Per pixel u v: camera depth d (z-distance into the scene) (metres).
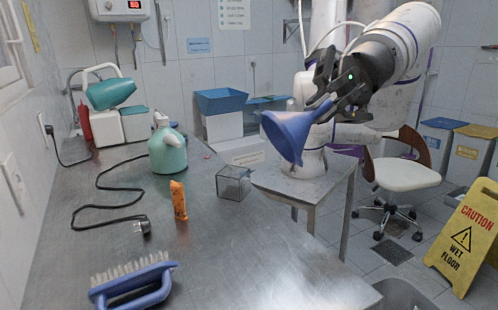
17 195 0.603
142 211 0.792
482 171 2.445
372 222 2.155
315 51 0.628
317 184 1.059
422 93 2.906
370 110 0.570
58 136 1.301
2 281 0.472
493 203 1.415
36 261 0.620
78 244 0.669
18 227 0.592
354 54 0.421
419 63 0.497
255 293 0.523
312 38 0.655
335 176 1.112
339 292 0.517
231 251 0.630
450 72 2.783
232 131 2.327
